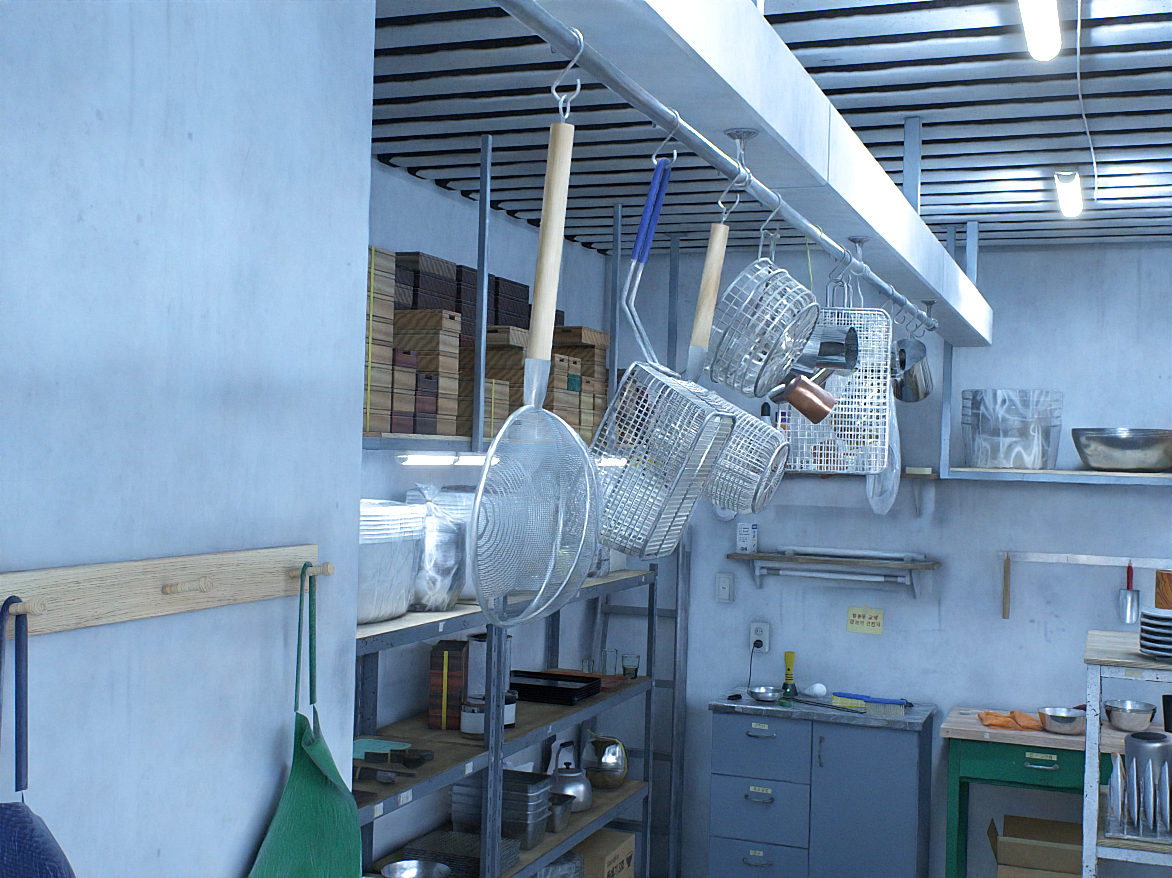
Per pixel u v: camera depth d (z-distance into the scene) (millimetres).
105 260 1839
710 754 5997
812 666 5845
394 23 2949
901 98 3375
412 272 4225
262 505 2192
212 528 2072
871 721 5309
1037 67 3078
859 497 5787
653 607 5534
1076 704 5466
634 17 1379
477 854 4279
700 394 1562
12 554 1697
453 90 3424
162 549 1964
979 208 4799
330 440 2377
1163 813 3151
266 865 2182
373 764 3858
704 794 6003
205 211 2037
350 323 2429
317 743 2140
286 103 2227
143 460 1921
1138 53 2968
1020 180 4356
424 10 2804
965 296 4205
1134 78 3153
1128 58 2991
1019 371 5567
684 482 1505
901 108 3527
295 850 2215
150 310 1927
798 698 5698
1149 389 5392
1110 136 3717
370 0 2466
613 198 4846
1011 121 3618
